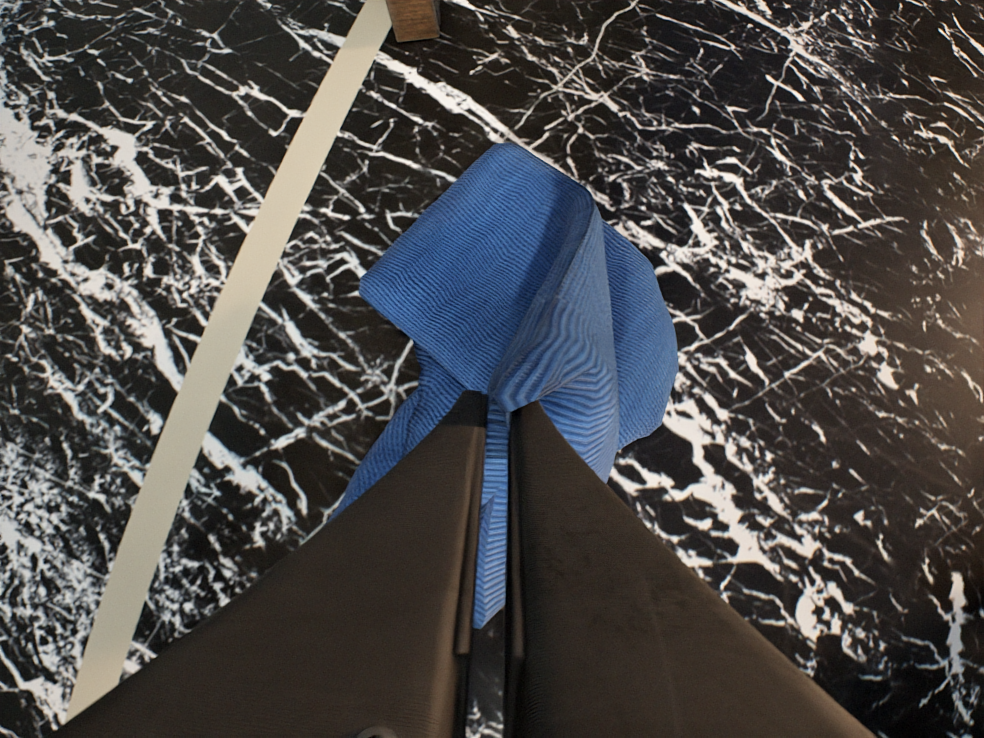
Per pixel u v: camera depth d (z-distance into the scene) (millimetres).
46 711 206
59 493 228
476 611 141
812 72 250
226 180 257
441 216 226
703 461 214
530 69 259
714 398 219
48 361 242
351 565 60
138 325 243
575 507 73
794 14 259
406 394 227
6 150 275
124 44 284
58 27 294
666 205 239
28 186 267
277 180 254
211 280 245
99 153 267
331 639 51
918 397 213
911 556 199
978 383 212
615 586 59
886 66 249
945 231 228
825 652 194
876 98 245
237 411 231
